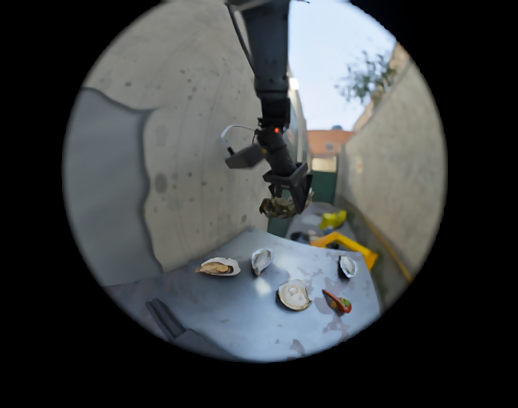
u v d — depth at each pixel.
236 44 0.184
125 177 0.068
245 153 0.115
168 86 0.098
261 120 0.186
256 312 0.055
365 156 1.209
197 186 0.193
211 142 0.214
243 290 0.110
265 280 0.141
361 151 1.372
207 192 0.217
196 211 0.191
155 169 0.116
